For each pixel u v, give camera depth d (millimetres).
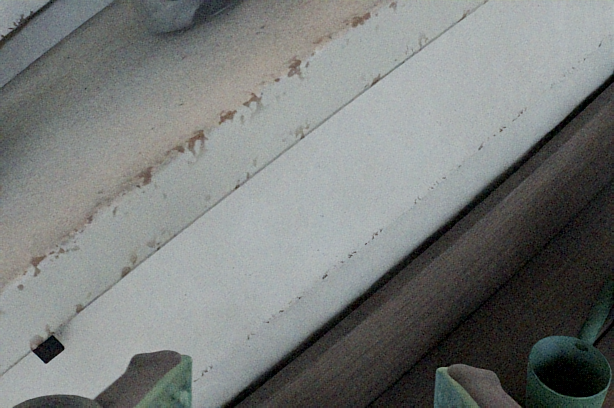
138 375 89
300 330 495
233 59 145
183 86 148
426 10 138
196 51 163
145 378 88
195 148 124
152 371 92
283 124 133
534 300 537
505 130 517
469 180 520
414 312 509
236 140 128
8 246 130
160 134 133
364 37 133
